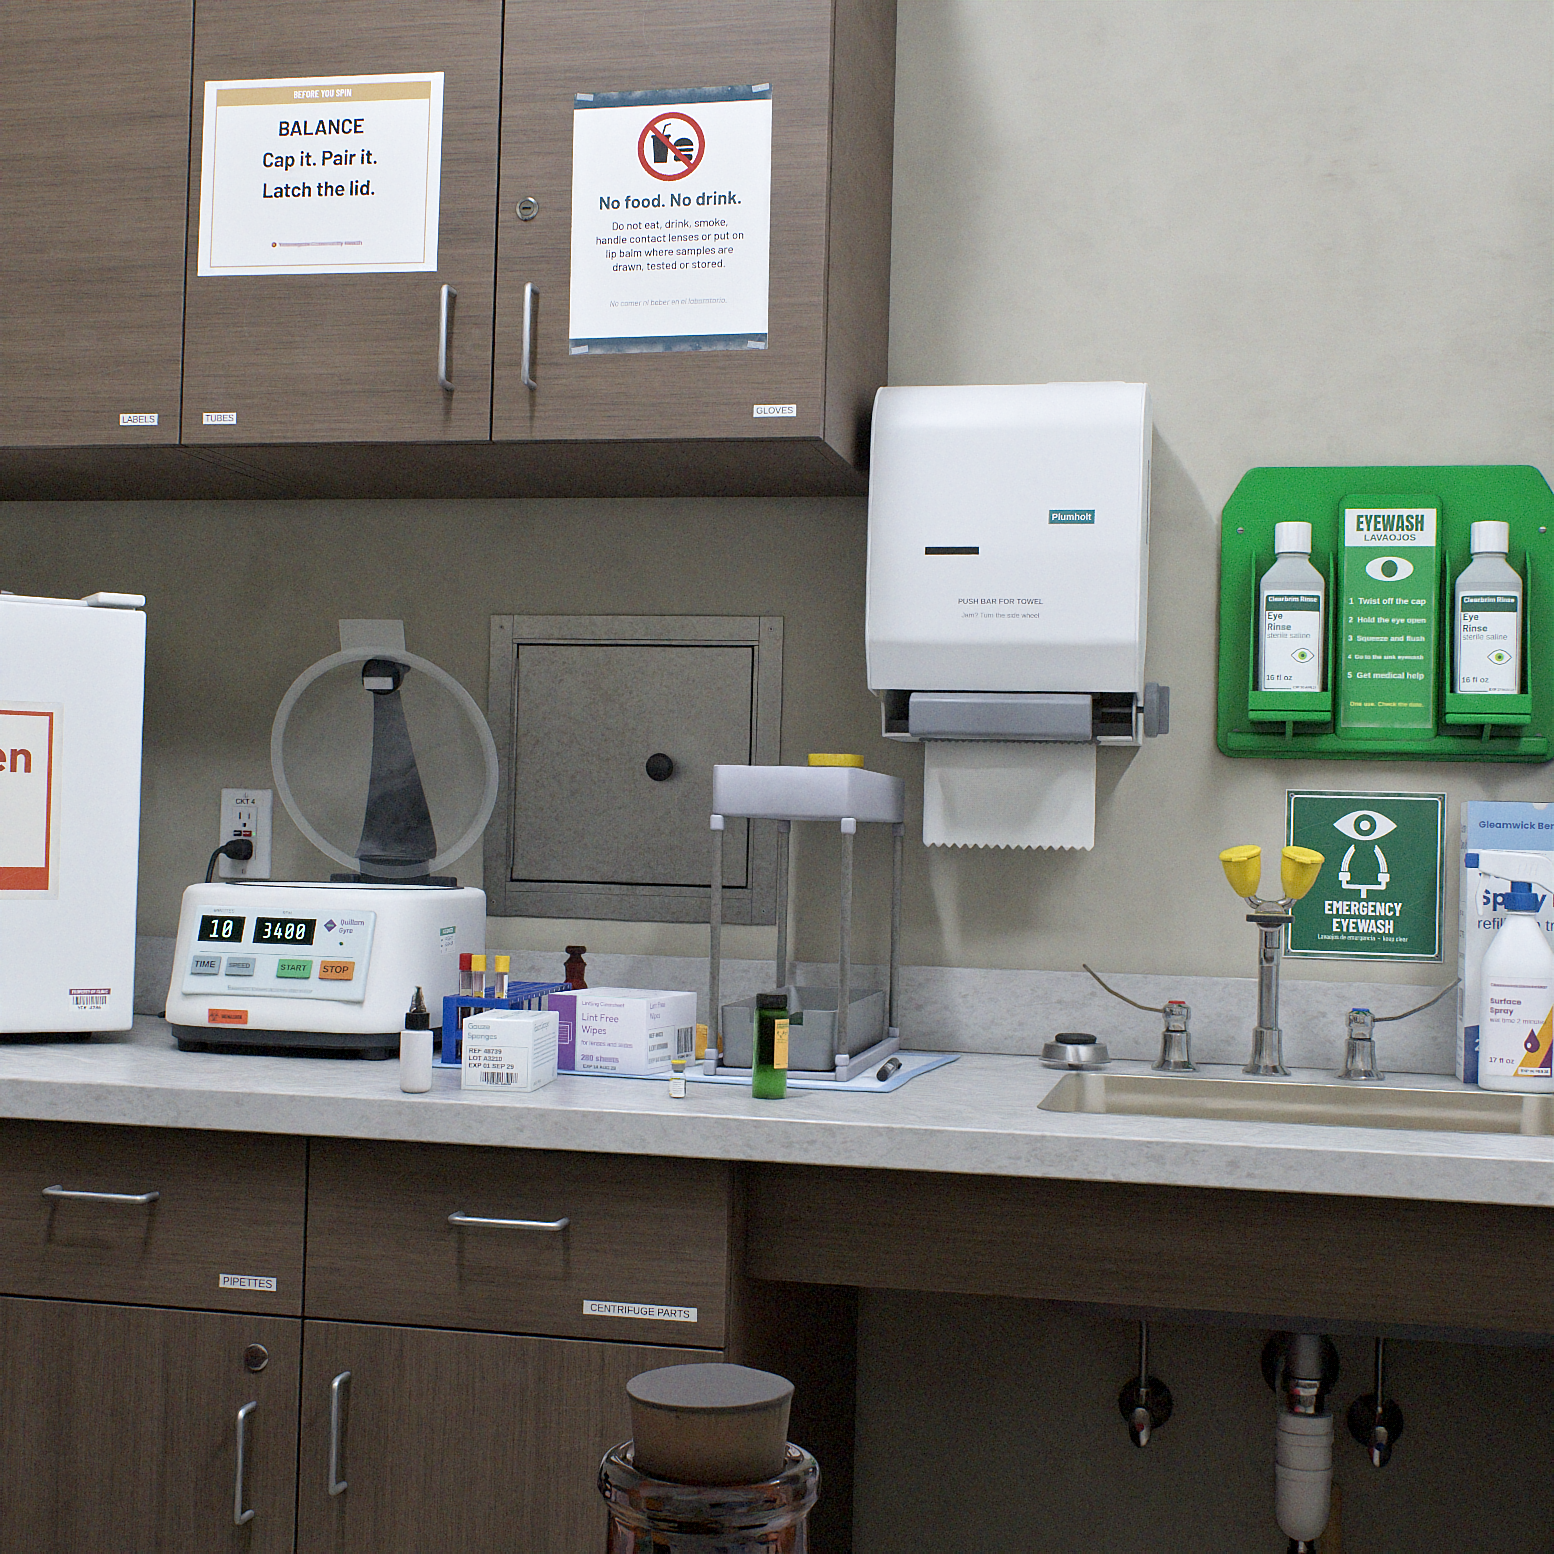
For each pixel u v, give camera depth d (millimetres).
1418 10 2637
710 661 2790
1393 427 2629
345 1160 2136
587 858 2816
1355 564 2605
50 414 2547
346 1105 2106
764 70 2384
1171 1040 2537
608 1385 2076
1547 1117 2366
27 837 2472
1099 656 2471
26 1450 2197
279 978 2426
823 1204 2114
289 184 2493
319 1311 2137
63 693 2493
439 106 2458
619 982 2784
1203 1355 2645
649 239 2404
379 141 2472
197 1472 2159
